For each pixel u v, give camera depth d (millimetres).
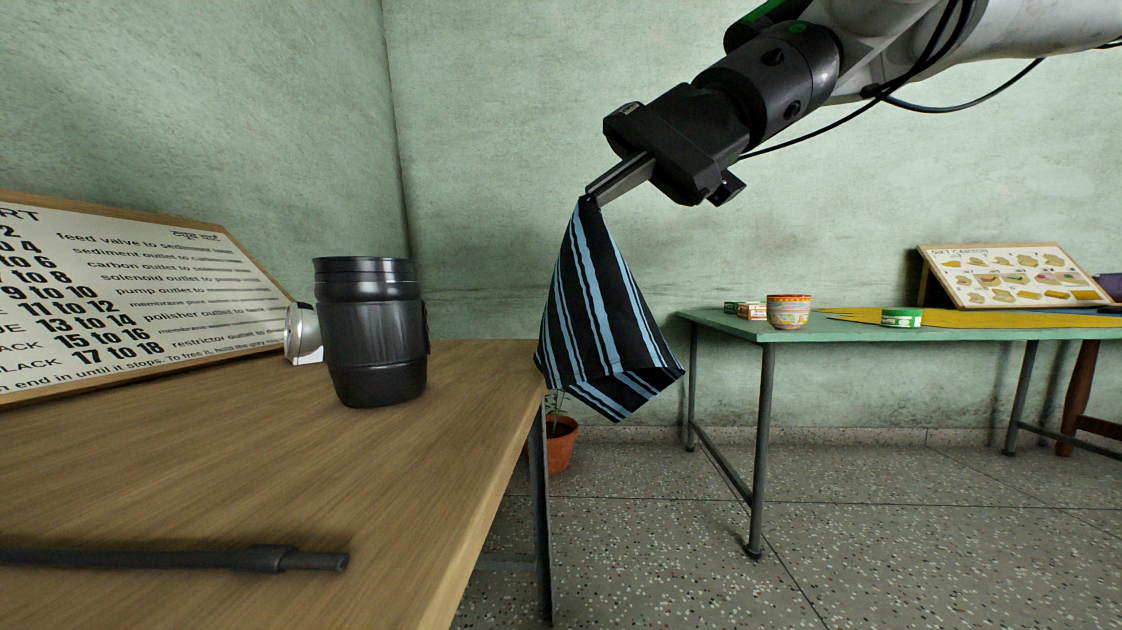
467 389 328
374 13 1176
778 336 690
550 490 1131
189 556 120
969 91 1149
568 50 1207
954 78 1145
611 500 1071
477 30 1215
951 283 1119
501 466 187
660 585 766
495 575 801
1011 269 1131
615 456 1346
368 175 1123
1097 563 800
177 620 102
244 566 115
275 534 137
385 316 268
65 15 473
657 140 259
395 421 252
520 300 1388
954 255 1175
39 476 185
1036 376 1309
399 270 277
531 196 1310
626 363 237
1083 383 1214
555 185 1296
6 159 422
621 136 295
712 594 741
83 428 251
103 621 102
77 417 274
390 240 1241
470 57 1232
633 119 262
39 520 149
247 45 728
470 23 1212
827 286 1298
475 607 722
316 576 117
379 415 265
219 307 506
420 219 1354
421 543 131
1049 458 1264
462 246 1363
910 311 710
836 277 1290
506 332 1418
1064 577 764
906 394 1355
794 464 1259
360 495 162
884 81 303
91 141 495
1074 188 1182
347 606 105
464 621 692
